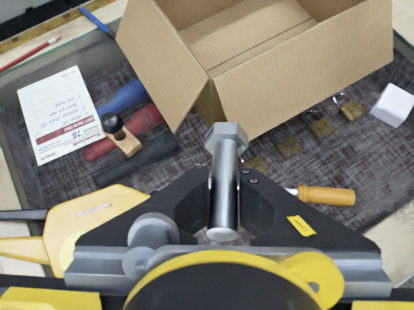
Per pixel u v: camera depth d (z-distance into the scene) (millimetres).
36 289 97
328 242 106
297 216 123
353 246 104
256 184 155
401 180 426
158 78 417
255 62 354
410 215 408
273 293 66
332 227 116
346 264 99
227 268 71
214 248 85
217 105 399
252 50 518
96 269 99
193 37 535
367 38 401
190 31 540
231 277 68
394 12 545
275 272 73
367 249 102
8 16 1682
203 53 520
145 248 88
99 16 575
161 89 416
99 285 98
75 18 574
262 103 381
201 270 71
